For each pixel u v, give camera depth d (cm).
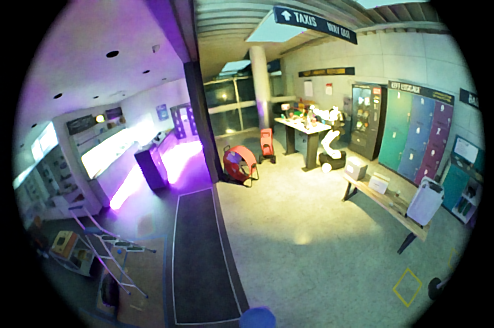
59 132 109.0
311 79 470.6
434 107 81.4
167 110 464.2
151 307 70.2
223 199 249.9
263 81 448.5
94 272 77.0
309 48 407.0
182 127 473.7
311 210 195.0
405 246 72.7
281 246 152.1
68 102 99.7
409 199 135.2
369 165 256.2
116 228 178.5
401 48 118.4
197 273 125.4
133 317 46.9
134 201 258.7
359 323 34.6
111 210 225.3
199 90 227.5
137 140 458.4
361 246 116.0
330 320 52.9
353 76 293.4
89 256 88.6
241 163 269.9
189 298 93.4
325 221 170.2
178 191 285.0
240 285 111.4
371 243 112.6
